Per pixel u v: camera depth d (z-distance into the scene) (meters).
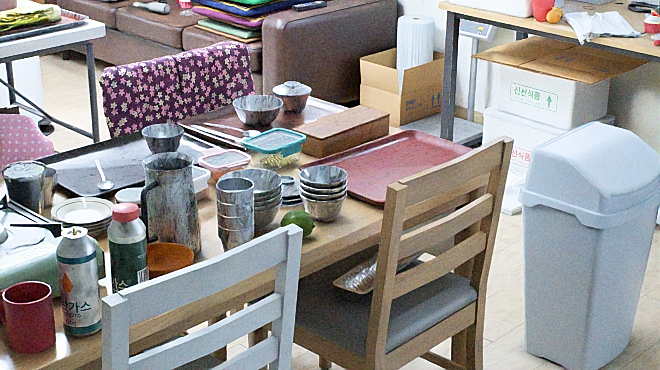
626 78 4.456
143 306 1.775
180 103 2.960
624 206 2.909
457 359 2.871
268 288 2.220
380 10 5.064
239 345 3.250
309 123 2.759
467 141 4.758
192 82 2.972
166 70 2.912
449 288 2.611
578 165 2.895
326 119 2.789
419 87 4.935
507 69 4.397
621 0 4.328
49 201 2.382
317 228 2.304
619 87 4.491
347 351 2.430
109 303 1.725
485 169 2.409
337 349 2.452
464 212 2.415
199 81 2.992
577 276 2.995
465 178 2.346
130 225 1.894
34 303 1.792
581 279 2.989
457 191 2.540
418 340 2.483
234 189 2.150
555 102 4.271
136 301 1.762
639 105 4.448
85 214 2.281
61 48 3.811
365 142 2.795
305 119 2.941
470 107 4.961
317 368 3.136
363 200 2.430
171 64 2.925
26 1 4.196
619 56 4.344
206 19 5.097
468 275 2.753
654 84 4.374
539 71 4.178
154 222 2.122
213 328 1.925
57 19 3.843
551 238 3.012
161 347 1.863
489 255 2.591
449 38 4.300
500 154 2.448
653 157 3.060
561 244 2.995
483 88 4.997
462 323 2.613
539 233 3.035
